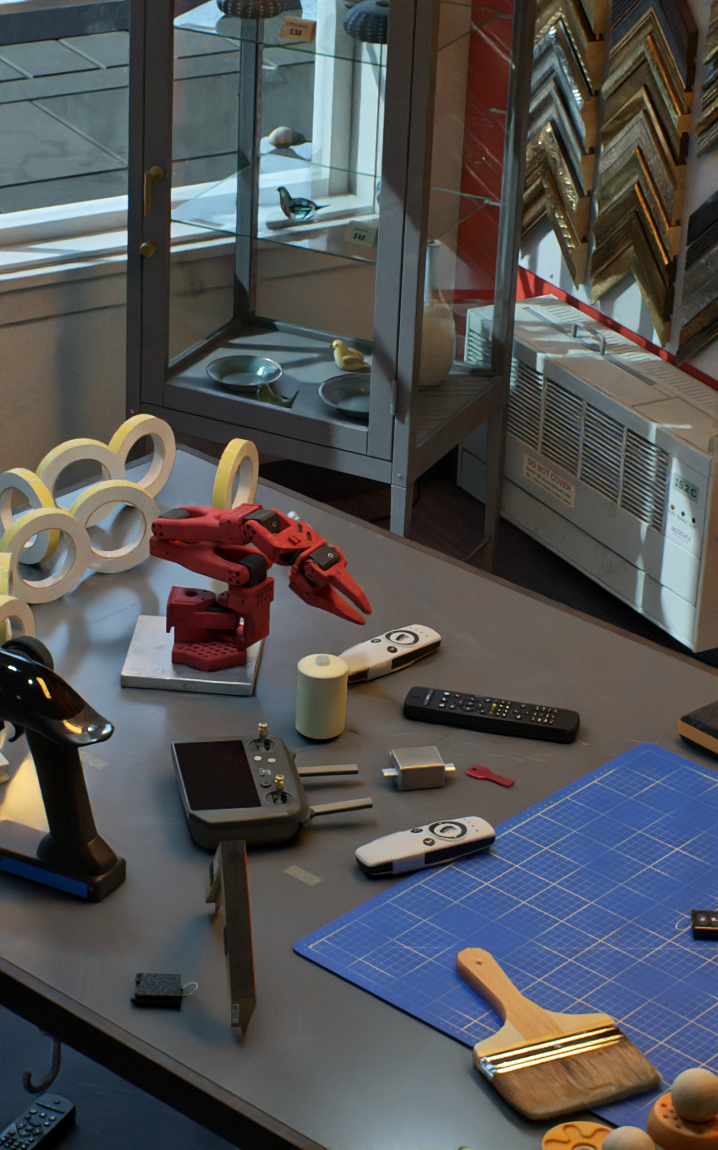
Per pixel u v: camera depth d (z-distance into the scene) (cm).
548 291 568.6
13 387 554.1
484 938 306.0
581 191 547.3
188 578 377.2
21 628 348.2
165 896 311.3
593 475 532.9
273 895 312.3
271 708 348.0
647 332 541.1
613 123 533.7
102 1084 381.7
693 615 513.5
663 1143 265.8
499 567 578.4
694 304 523.5
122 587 374.3
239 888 291.3
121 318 560.2
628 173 533.2
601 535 532.8
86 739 303.0
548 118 551.5
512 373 548.8
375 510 599.3
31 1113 372.4
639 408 518.6
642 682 357.4
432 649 360.8
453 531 592.0
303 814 319.7
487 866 318.4
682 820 328.5
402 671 357.4
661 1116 266.8
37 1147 367.3
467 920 308.9
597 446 530.2
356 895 312.9
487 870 317.7
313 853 320.0
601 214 543.0
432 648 360.7
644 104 525.5
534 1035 288.0
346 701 350.3
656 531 517.9
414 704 346.3
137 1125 374.3
